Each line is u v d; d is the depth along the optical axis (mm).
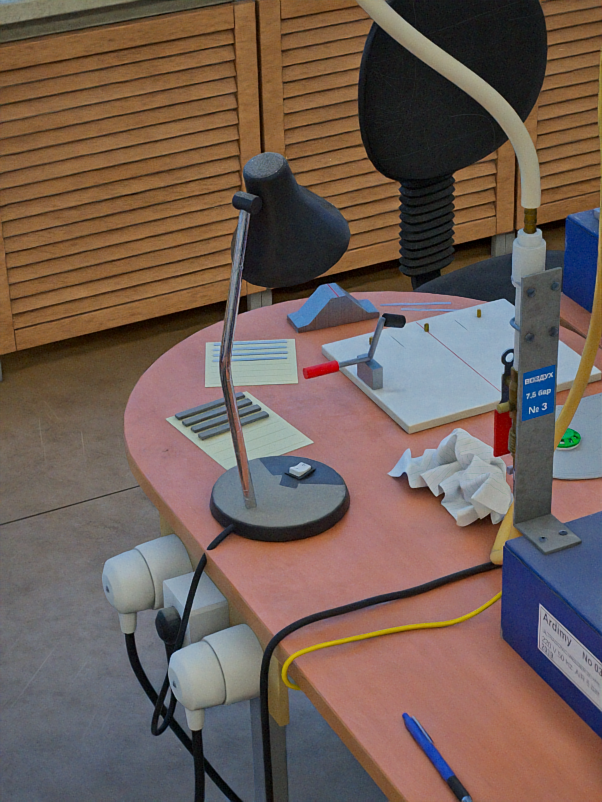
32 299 3720
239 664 1928
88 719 2875
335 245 1858
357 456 2101
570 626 1676
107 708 2897
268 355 2309
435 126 2967
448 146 3006
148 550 2087
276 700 1937
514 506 1762
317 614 1820
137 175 3694
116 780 2753
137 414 2195
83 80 3559
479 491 1944
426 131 2957
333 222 1865
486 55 2976
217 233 3836
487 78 2997
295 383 2248
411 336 2318
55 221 3661
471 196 4089
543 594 1708
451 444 2016
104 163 3652
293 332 2361
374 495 2031
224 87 3699
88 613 3112
